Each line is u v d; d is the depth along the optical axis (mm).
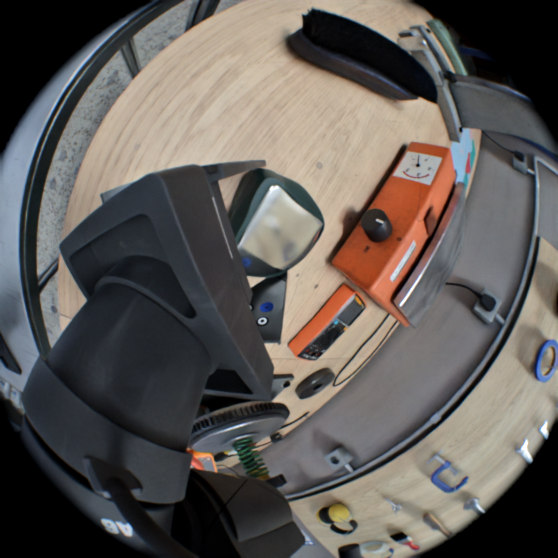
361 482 356
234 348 56
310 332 263
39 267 460
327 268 236
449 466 185
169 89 70
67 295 97
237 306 59
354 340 405
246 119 111
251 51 72
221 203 60
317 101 121
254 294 144
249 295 81
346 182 183
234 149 122
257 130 120
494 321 301
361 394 551
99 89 236
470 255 406
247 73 86
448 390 349
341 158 165
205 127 102
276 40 69
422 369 438
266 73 91
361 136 159
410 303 204
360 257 189
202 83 79
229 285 55
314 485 480
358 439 481
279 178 107
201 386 53
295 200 117
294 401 449
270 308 128
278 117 120
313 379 375
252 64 82
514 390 155
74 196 72
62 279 90
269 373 85
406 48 77
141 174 98
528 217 209
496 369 235
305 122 131
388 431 426
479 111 107
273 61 85
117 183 91
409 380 455
